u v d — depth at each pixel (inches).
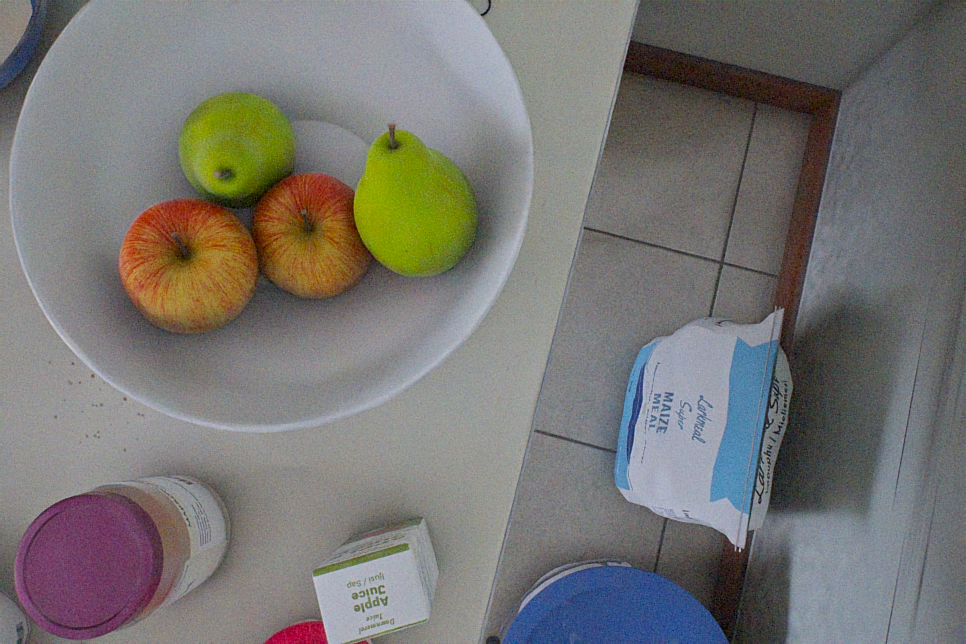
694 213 51.53
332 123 21.26
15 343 20.84
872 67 45.80
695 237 51.28
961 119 34.33
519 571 48.19
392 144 15.98
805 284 47.49
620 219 51.50
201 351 19.06
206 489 19.64
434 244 17.32
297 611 19.75
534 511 48.73
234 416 17.06
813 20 43.29
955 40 36.71
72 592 15.24
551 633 37.44
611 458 49.18
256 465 20.31
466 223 17.69
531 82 21.83
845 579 34.10
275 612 19.75
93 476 20.30
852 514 34.92
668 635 37.38
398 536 16.99
